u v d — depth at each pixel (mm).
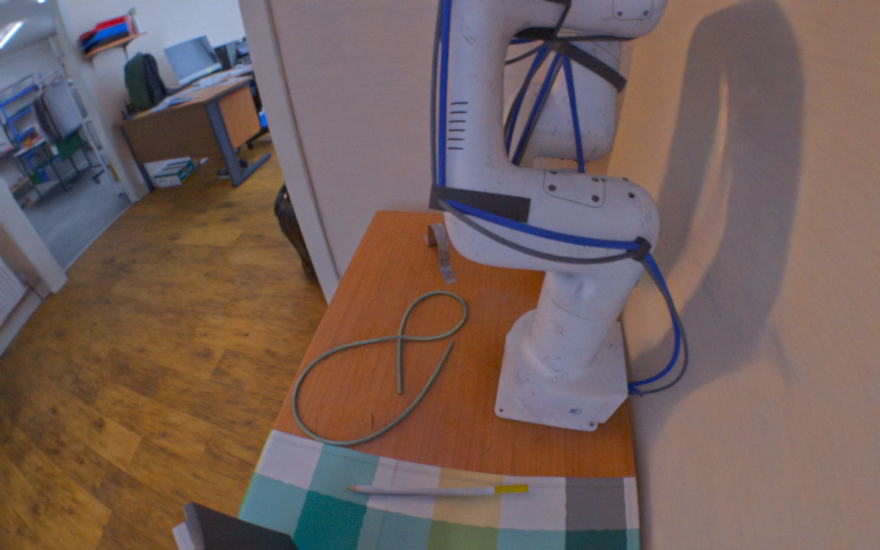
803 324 154
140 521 816
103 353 1330
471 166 223
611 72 274
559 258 189
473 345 476
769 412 174
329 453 374
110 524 782
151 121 2050
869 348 98
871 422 87
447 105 224
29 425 993
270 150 2886
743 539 158
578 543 287
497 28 201
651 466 333
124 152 2248
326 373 453
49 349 1336
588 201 222
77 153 3213
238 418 1131
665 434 320
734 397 219
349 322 514
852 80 94
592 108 297
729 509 186
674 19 302
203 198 2350
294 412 407
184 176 2607
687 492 251
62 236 2269
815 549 94
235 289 1612
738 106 219
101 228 2245
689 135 313
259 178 2481
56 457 915
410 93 582
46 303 1617
